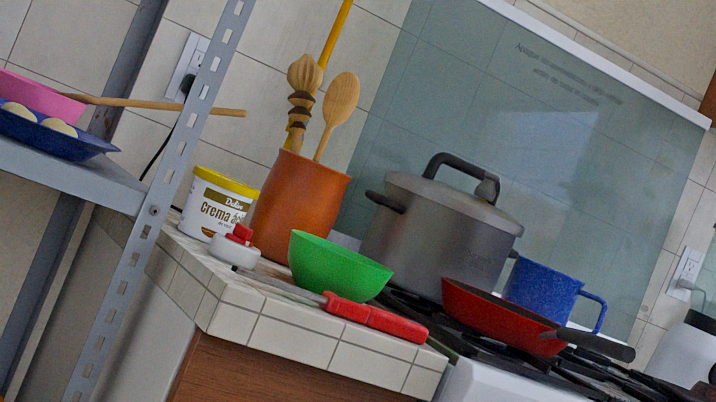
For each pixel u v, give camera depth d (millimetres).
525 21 1859
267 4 1722
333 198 1541
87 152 1305
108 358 1372
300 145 1604
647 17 2078
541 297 1735
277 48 1746
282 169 1536
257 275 1200
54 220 1638
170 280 1281
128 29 1630
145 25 1637
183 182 1723
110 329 1298
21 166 1211
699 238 2268
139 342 1298
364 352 1232
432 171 1625
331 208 1544
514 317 1371
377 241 1610
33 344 1669
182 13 1663
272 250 1527
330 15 1776
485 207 1571
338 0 1777
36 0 1561
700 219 2258
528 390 1320
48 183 1229
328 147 1827
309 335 1195
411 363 1265
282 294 1237
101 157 1542
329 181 1530
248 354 1193
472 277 1579
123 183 1296
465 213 1552
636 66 2092
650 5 2075
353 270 1321
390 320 1271
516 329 1378
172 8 1654
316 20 1767
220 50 1285
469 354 1322
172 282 1273
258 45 1730
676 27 2116
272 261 1535
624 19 2054
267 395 1215
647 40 2090
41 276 1647
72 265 1655
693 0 2121
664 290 2255
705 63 2170
